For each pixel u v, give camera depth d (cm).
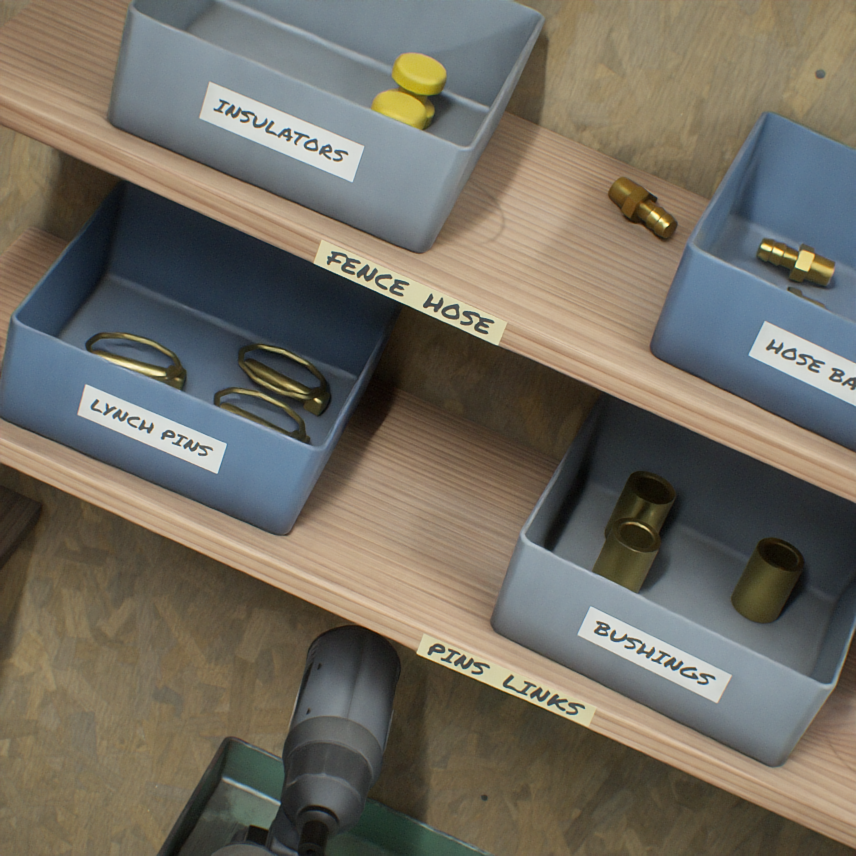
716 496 160.5
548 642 147.7
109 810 193.8
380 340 155.7
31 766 193.8
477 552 154.5
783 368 133.4
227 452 146.9
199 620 181.3
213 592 179.6
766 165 148.2
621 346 136.1
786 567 157.0
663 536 161.1
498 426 165.3
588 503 161.5
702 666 144.5
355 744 156.7
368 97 148.4
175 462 148.4
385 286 135.9
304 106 133.4
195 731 187.0
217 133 135.8
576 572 144.1
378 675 162.4
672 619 143.5
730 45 146.9
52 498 179.4
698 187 152.2
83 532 180.2
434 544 153.8
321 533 151.3
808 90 146.9
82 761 191.9
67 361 146.3
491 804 182.3
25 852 198.9
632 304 139.9
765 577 155.0
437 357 163.9
